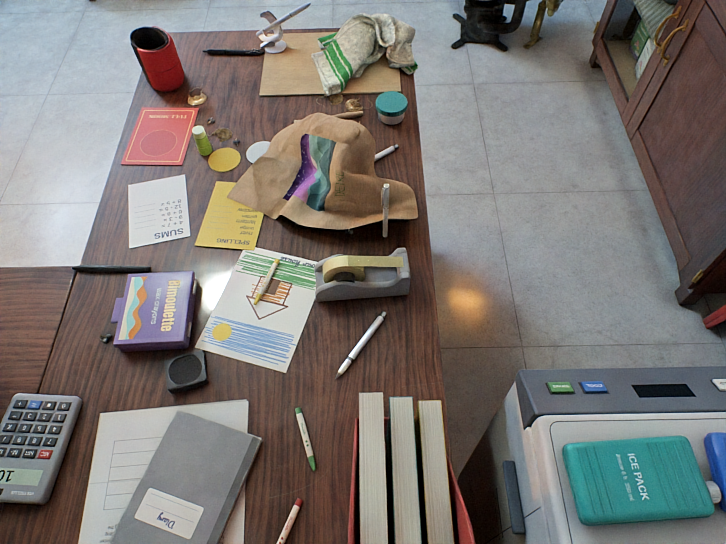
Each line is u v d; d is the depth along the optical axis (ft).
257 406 2.567
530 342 5.382
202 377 2.593
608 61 6.906
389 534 1.930
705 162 5.011
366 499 1.480
